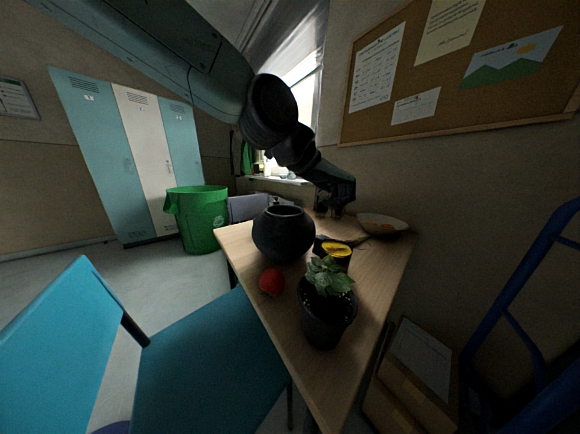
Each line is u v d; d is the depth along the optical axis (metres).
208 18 1.387
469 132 0.489
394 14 0.579
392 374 0.468
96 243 1.678
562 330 0.418
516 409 0.500
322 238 0.451
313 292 0.232
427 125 0.558
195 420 0.297
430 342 0.525
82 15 0.098
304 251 0.359
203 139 2.136
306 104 8.709
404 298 0.735
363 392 0.612
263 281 0.280
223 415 0.304
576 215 0.377
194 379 0.354
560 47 0.354
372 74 0.672
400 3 0.568
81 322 0.245
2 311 0.889
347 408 0.161
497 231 0.478
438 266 0.610
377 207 0.765
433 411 0.388
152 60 0.117
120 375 0.637
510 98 0.416
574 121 0.360
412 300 0.708
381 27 0.618
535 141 0.403
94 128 1.221
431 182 0.584
